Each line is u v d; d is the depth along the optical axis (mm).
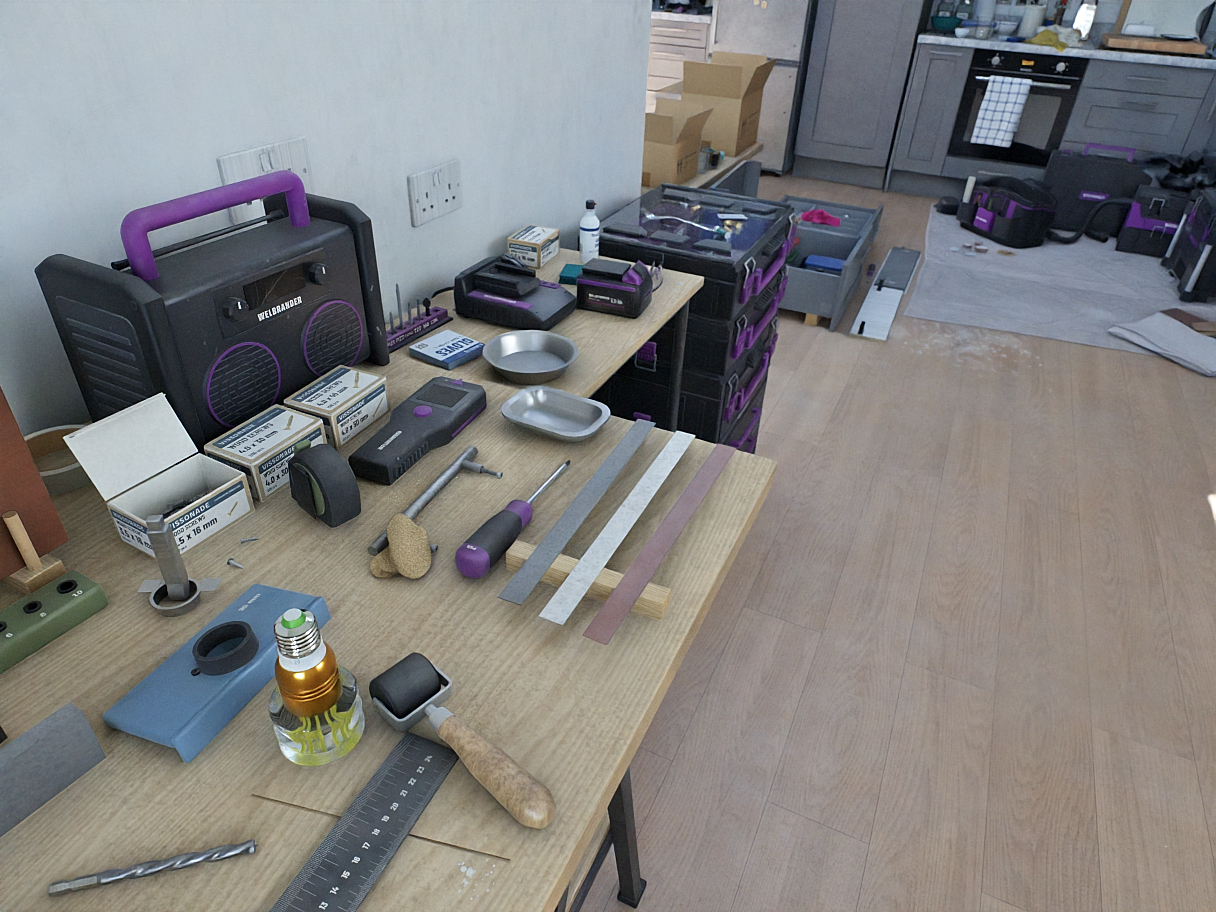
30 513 653
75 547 710
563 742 562
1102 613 1926
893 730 1614
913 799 1486
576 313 1383
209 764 536
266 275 823
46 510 665
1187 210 3931
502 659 623
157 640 625
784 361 2998
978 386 2895
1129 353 3191
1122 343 3264
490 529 709
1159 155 4233
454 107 1362
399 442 823
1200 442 2627
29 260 803
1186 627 1898
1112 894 1351
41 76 768
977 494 2323
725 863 1368
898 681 1722
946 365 3029
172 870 476
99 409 827
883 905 1320
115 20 816
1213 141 4260
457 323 1328
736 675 1716
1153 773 1555
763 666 1741
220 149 968
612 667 621
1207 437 2657
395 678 559
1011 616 1904
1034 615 1910
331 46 1082
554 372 1150
